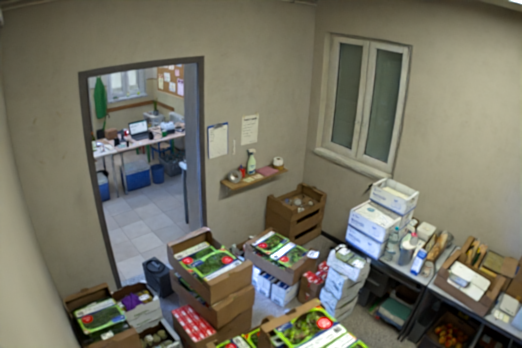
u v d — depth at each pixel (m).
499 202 2.305
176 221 4.382
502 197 2.272
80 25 1.925
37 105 1.943
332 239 4.063
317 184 4.045
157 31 2.336
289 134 3.756
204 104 2.890
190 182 3.342
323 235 4.169
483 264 2.240
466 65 2.247
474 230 2.564
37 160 2.081
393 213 2.690
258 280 3.197
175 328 2.612
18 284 0.508
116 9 2.048
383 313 2.781
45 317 0.732
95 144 4.486
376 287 2.777
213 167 3.222
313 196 4.105
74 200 2.396
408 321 2.487
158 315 2.716
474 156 2.427
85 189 2.433
